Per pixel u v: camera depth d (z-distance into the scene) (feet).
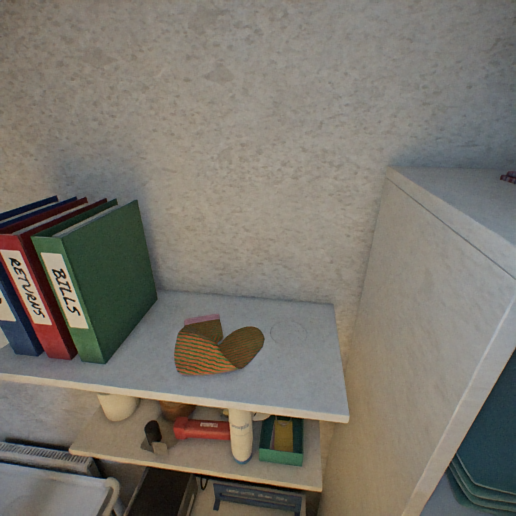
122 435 2.253
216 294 2.105
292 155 1.593
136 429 2.297
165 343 1.652
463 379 0.727
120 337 1.622
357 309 2.020
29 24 1.457
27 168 1.831
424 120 1.437
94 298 1.389
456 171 1.366
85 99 1.592
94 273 1.377
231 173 1.683
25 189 1.904
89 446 2.176
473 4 1.218
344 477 2.016
